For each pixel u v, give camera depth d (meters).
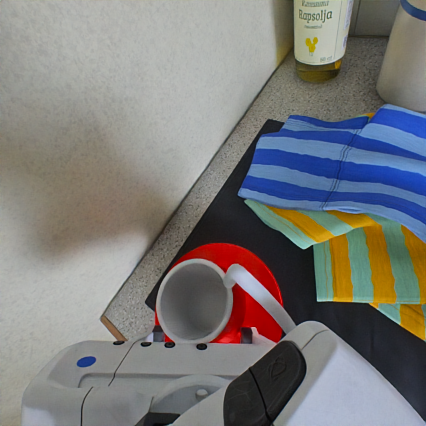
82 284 0.296
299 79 0.418
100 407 0.112
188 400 0.120
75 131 0.219
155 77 0.261
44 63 0.182
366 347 0.234
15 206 0.205
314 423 0.061
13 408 0.289
